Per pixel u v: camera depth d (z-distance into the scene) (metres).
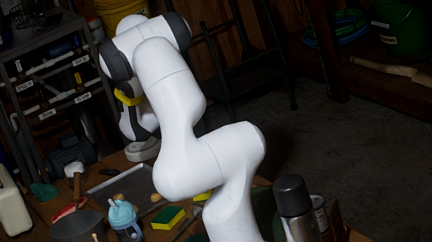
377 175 4.005
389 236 3.555
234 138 2.000
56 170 4.430
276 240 2.280
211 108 5.206
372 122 4.476
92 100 5.031
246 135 2.009
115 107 4.346
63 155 4.445
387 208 3.741
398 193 3.820
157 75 2.019
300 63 4.984
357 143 4.327
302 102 4.925
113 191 2.819
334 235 2.128
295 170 4.267
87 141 4.489
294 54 5.011
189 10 5.157
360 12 5.054
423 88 4.170
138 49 2.050
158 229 2.536
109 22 4.369
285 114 4.850
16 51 4.071
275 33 4.676
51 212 2.819
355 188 3.962
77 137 4.528
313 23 4.660
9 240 2.729
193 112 2.007
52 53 4.255
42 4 4.490
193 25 5.190
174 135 1.990
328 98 4.875
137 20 2.229
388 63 4.540
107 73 2.144
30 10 4.501
